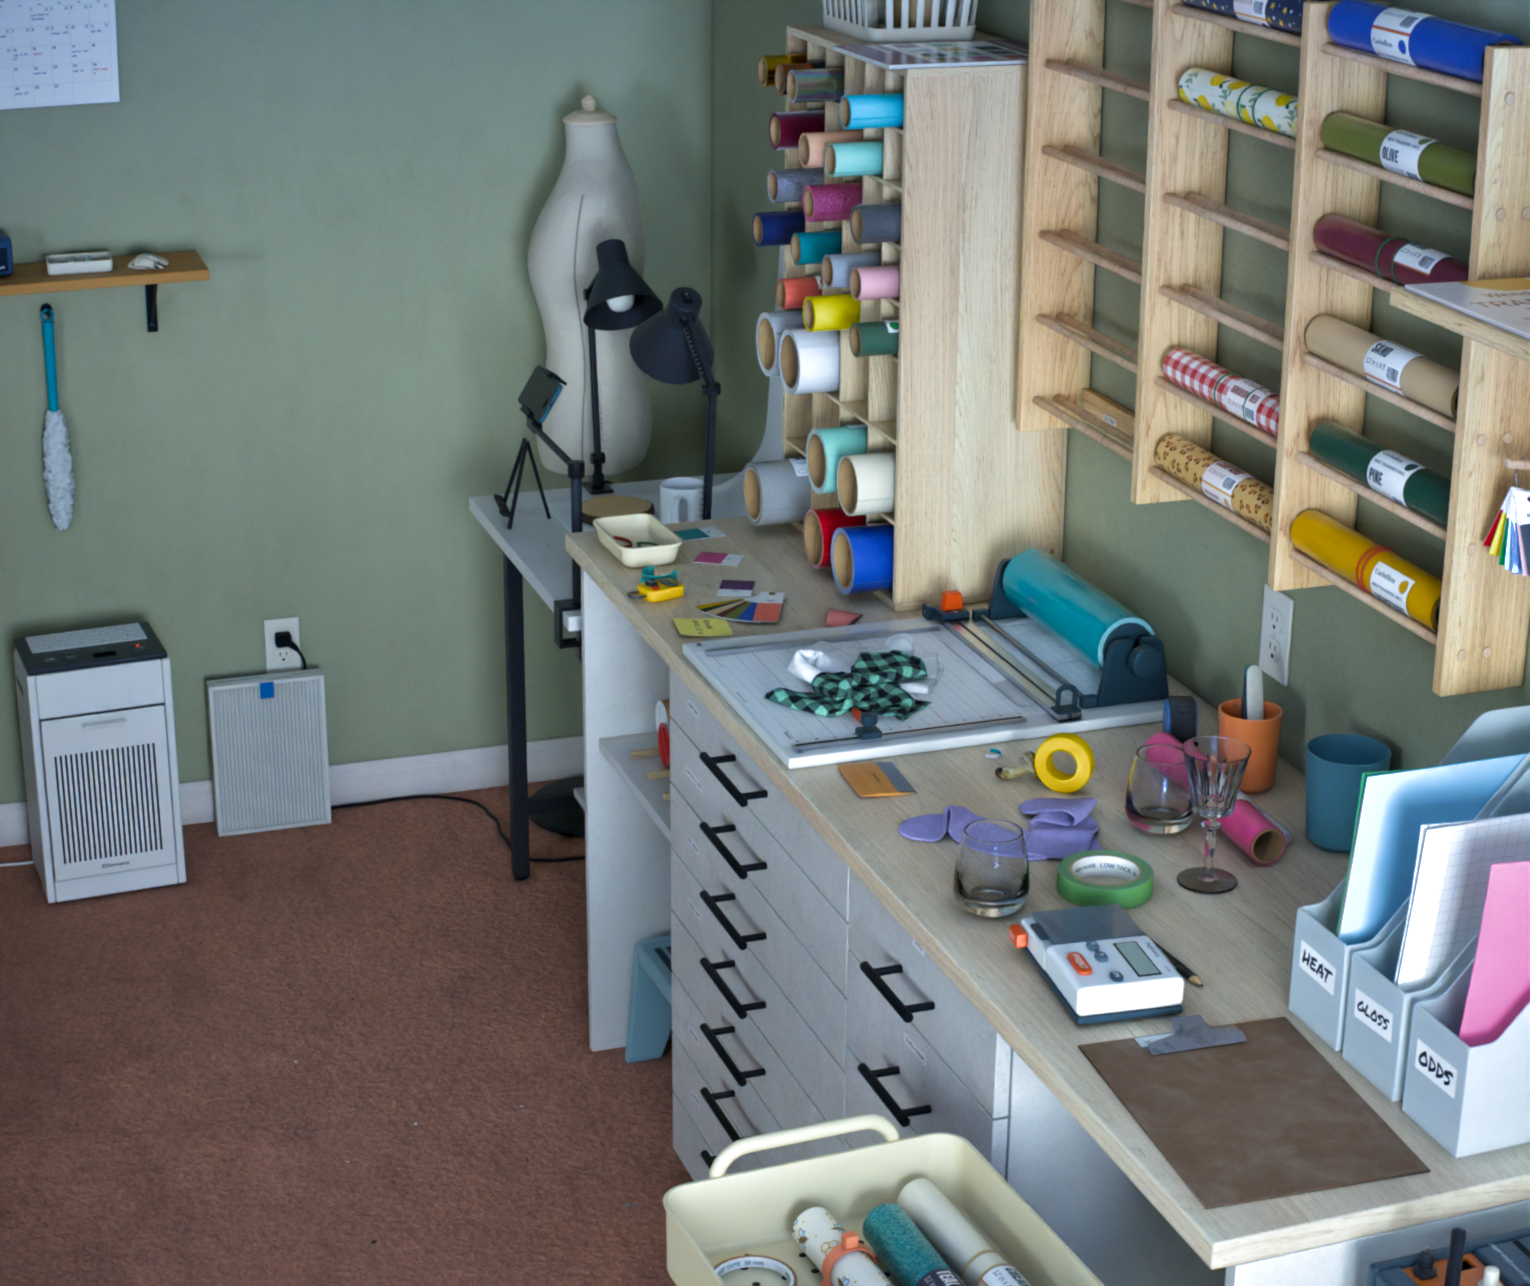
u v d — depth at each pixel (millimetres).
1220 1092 2614
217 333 5153
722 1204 2734
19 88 4874
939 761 3409
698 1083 3958
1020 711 3530
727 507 4951
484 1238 4015
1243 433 3447
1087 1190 2958
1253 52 3313
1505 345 2486
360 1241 3999
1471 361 2751
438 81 5144
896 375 3958
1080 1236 2976
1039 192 3730
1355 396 3147
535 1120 4350
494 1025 4653
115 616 5259
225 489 5256
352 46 5066
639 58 5265
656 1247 4001
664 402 5512
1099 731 3510
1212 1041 2704
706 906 3822
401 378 5307
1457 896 2565
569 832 5400
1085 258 3619
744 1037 3715
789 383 4116
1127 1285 3022
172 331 5121
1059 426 3856
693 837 3848
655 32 5259
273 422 5247
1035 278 3770
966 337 3838
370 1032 4620
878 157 3816
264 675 5338
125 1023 4629
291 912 5059
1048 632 3801
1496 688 2894
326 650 5433
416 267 5247
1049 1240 2636
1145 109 3604
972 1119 2942
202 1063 4502
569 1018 4682
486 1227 4044
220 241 5098
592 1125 4338
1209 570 3574
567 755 5673
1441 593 2849
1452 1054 2490
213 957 4875
